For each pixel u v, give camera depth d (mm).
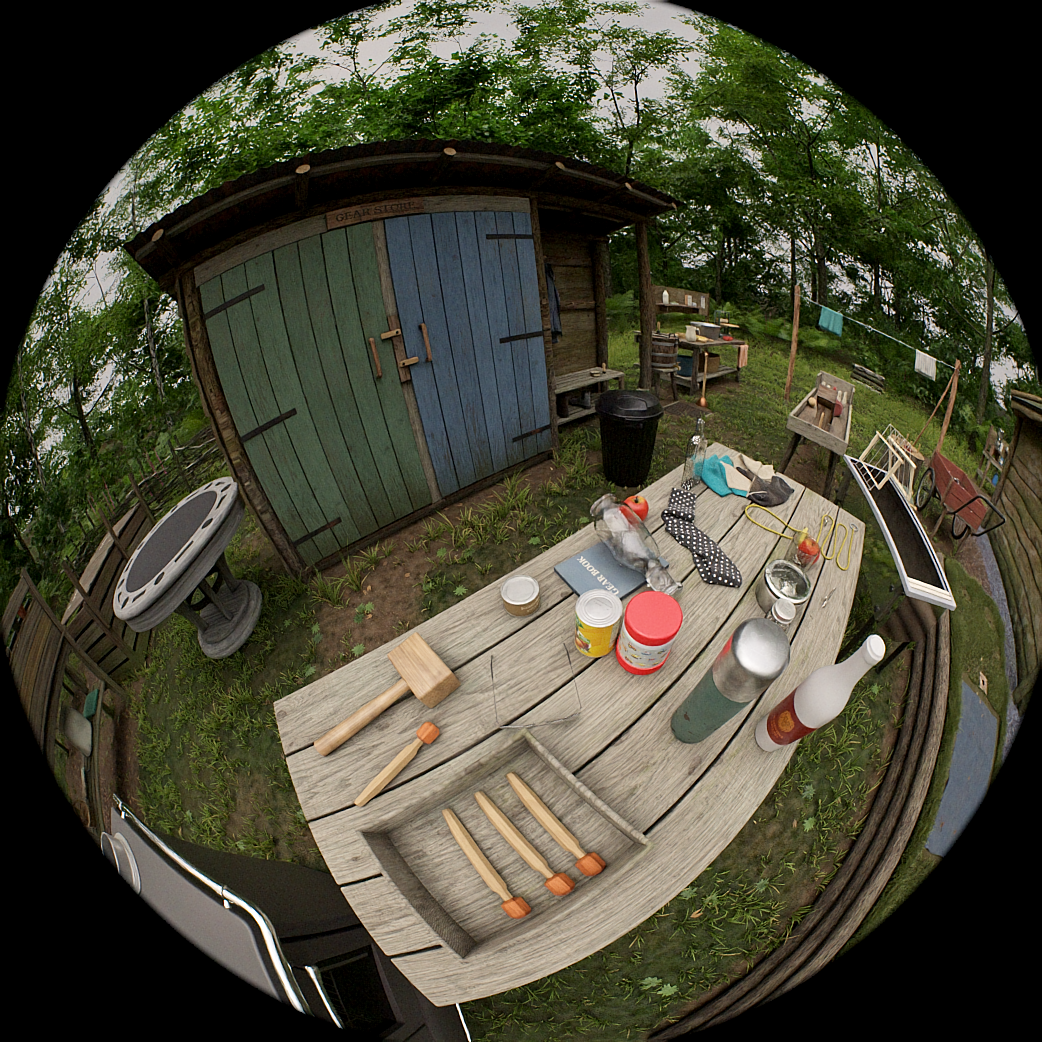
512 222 1403
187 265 521
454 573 1767
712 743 384
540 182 1243
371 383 1505
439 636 618
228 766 783
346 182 793
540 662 557
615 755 407
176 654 1248
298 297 1030
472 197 1202
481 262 1472
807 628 492
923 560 651
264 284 876
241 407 1106
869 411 3730
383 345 1438
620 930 161
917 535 727
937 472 1202
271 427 1262
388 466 1795
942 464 1099
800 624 508
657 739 414
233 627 1360
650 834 291
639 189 1447
